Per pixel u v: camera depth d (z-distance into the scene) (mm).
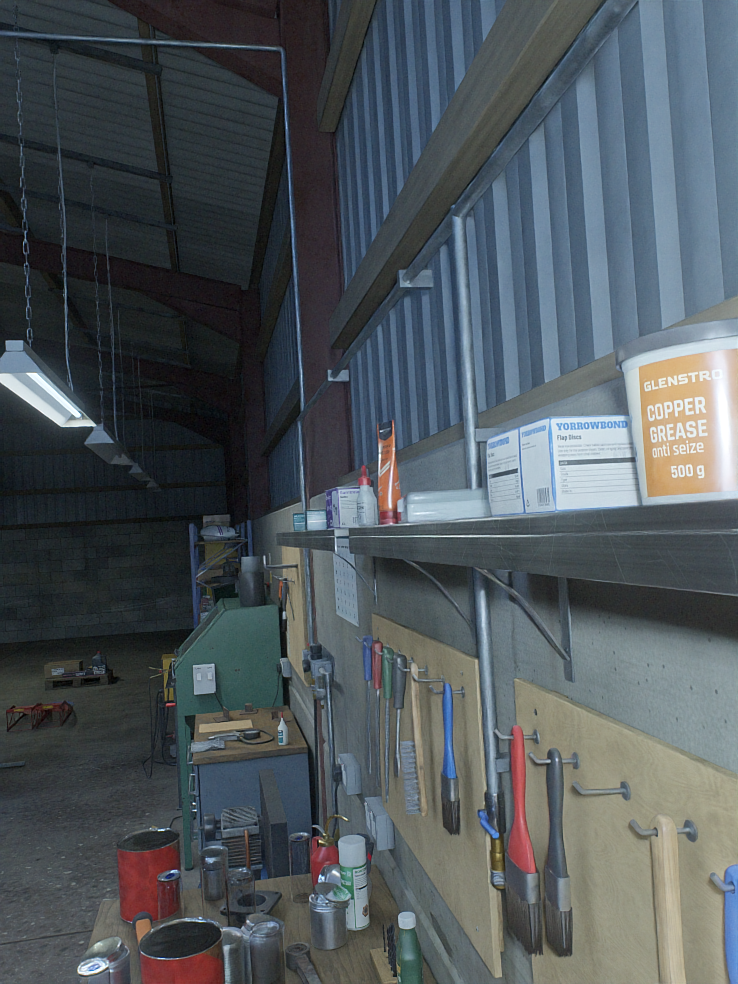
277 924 1620
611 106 1229
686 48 1039
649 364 429
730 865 639
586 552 398
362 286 2739
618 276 1234
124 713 8994
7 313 11818
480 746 1236
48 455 16950
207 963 1525
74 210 7384
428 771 1550
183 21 3484
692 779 684
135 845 2082
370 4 2672
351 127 3180
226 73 4864
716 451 407
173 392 16197
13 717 9126
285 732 3741
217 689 4707
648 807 757
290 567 3844
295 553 3904
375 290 2655
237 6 3511
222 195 6587
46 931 3997
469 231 1918
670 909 671
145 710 9088
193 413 17185
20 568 16559
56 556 16700
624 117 1194
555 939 885
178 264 7832
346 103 3255
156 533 17090
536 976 1056
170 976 1498
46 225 7894
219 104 5175
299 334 3096
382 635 1906
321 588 3188
